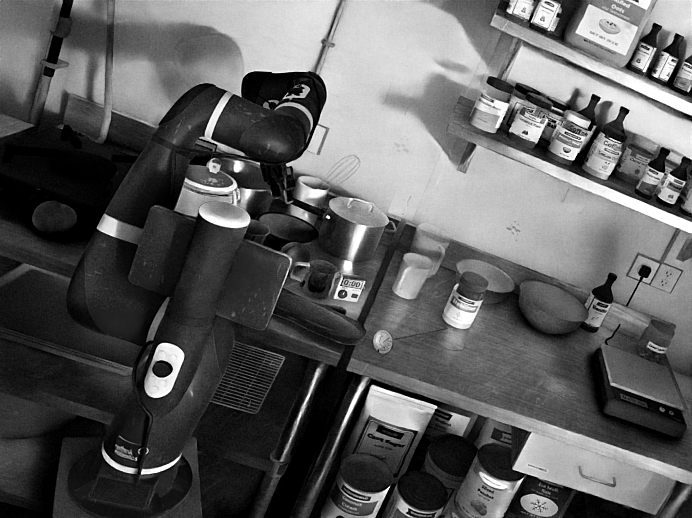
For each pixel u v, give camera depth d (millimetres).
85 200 1693
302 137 1473
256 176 2205
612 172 2333
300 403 1768
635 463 1871
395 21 2179
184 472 1424
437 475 2221
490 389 1842
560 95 2292
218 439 1798
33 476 1841
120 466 1281
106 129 2076
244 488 2091
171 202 1345
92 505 1276
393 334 1882
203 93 1380
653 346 2389
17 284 1972
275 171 1850
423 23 2188
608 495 1939
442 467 2210
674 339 2605
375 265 2198
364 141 2285
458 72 2243
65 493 1285
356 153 2295
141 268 1262
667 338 2389
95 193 1741
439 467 2214
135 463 1282
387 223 2199
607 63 2047
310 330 1730
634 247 2478
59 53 2084
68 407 1714
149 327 1293
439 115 2280
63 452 1359
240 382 1994
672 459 1913
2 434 1895
